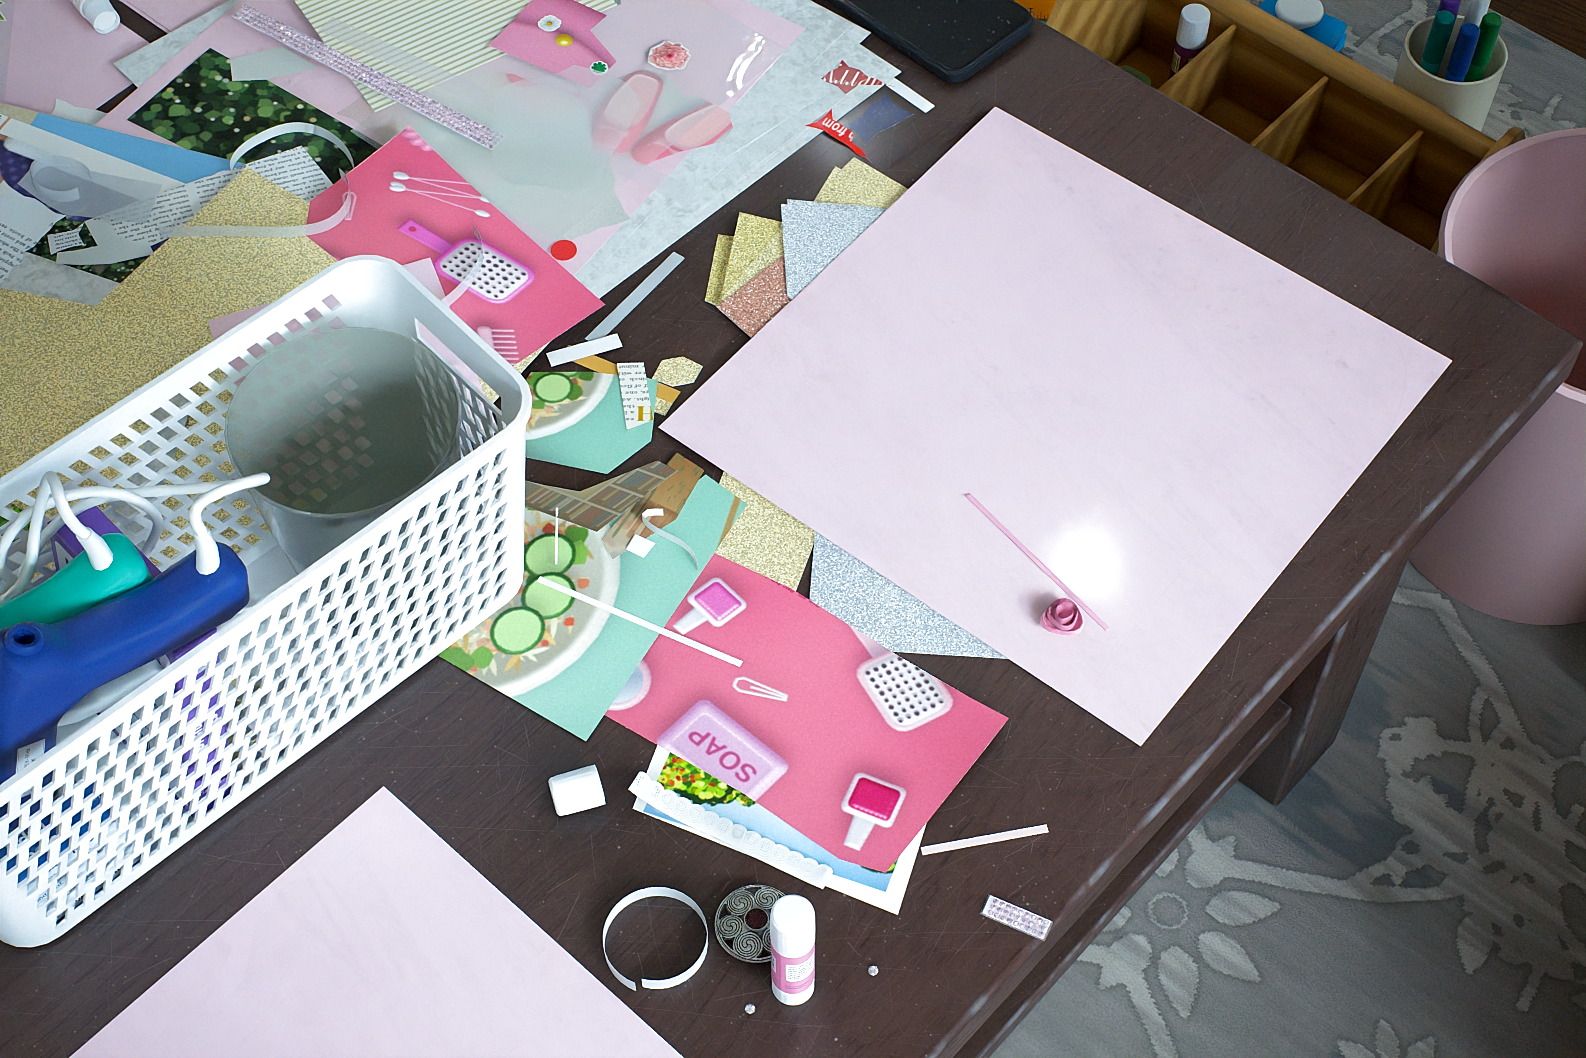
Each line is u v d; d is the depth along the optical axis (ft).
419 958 3.265
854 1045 3.189
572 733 3.486
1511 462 4.842
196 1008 3.220
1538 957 4.823
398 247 4.021
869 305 3.978
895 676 3.538
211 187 4.108
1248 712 3.516
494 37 4.349
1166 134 4.242
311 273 3.985
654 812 3.404
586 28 4.361
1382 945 4.839
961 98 4.298
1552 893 4.910
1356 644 4.596
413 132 4.149
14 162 4.152
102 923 3.299
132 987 3.241
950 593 3.628
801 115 4.261
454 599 3.457
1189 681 3.537
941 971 3.254
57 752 2.907
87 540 2.957
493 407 3.382
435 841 3.375
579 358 3.917
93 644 2.948
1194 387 3.878
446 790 3.427
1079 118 4.267
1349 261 4.055
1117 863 3.392
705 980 3.247
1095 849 3.369
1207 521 3.715
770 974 3.252
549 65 4.302
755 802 3.414
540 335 3.924
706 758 3.455
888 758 3.452
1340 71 5.568
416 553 3.260
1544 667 5.248
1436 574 5.335
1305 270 4.042
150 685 2.964
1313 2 6.318
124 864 3.271
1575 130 4.991
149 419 3.277
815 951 3.273
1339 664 4.576
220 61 4.326
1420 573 5.402
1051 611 3.584
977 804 3.413
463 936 3.285
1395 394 3.873
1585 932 4.857
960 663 3.559
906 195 4.131
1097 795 3.422
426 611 3.417
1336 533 3.705
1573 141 5.002
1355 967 4.810
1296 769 4.920
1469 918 4.876
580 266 4.021
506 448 3.244
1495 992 4.776
